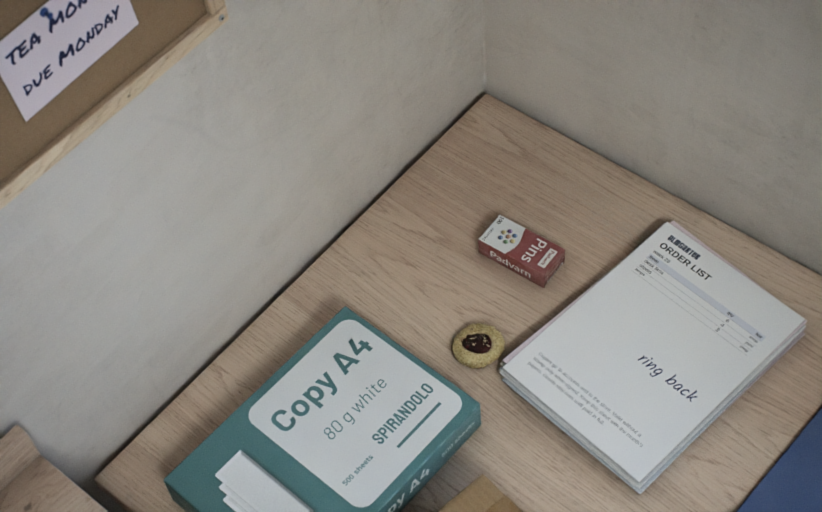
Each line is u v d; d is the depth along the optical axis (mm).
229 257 1534
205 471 1448
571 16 1606
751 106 1501
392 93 1644
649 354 1524
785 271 1607
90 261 1329
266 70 1404
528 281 1627
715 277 1579
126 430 1546
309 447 1455
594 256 1641
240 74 1371
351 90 1563
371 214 1707
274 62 1409
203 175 1410
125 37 1189
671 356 1520
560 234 1665
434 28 1646
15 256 1234
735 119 1535
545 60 1703
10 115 1123
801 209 1566
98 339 1408
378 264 1659
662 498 1444
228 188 1460
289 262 1652
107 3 1146
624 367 1516
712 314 1549
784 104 1463
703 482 1452
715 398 1484
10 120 1126
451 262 1652
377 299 1628
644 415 1478
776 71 1436
